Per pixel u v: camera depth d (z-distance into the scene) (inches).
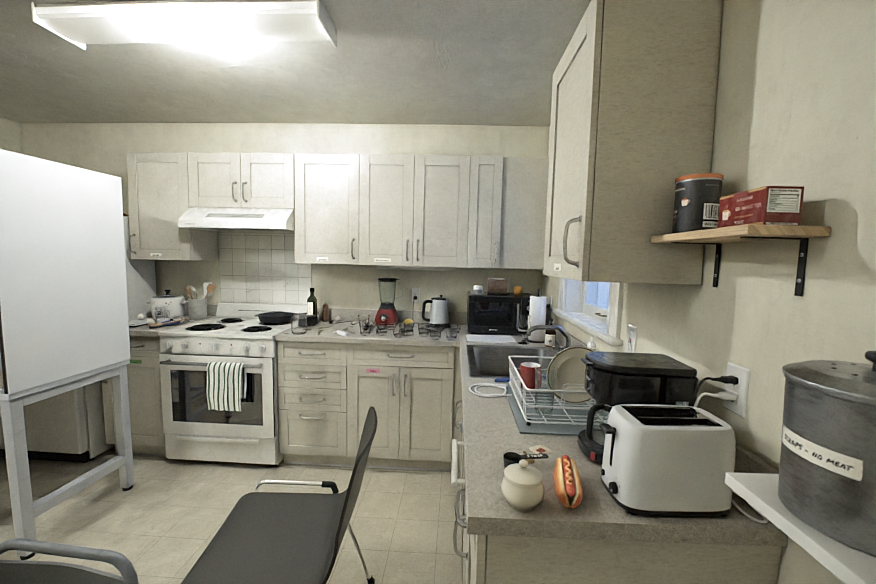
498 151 111.91
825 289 26.23
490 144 111.80
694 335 40.88
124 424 85.08
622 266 39.96
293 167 101.82
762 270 31.87
